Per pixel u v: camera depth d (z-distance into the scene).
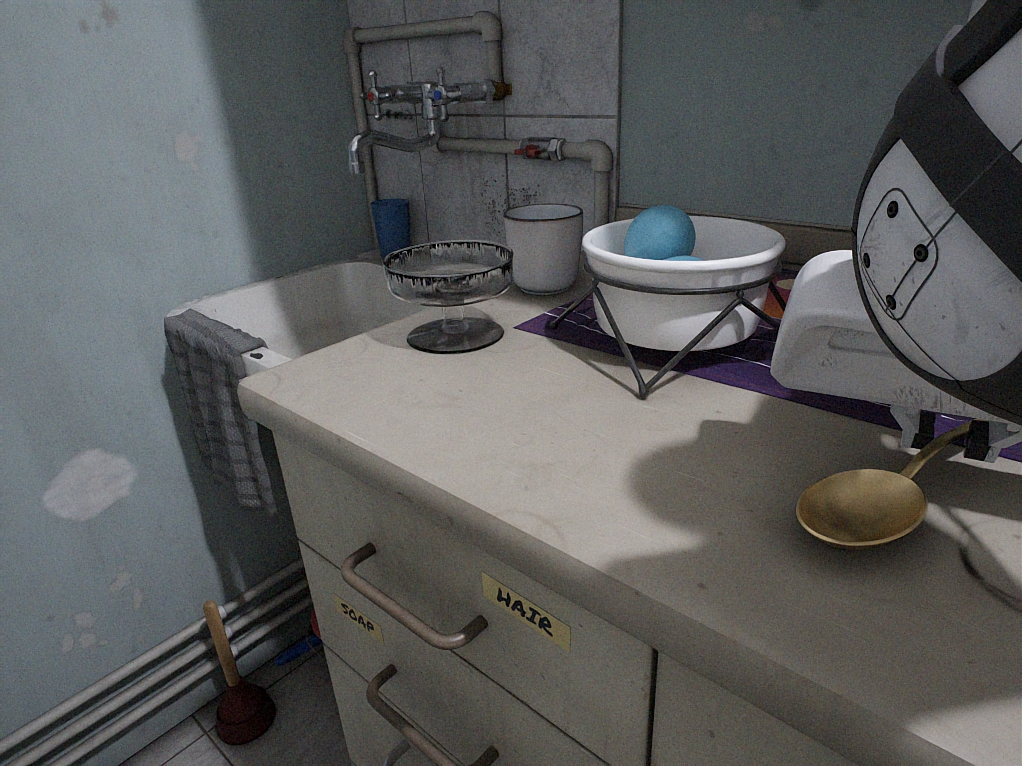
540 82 0.950
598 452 0.438
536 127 0.983
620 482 0.406
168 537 1.164
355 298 1.232
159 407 1.093
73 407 0.996
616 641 0.380
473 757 0.566
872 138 0.708
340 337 1.236
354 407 0.514
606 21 0.851
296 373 0.578
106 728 1.148
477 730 0.542
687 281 0.491
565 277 0.726
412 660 0.578
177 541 1.179
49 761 1.108
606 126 0.905
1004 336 0.145
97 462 1.043
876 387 0.363
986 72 0.138
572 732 0.446
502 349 0.604
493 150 1.025
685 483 0.402
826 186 0.755
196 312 0.970
